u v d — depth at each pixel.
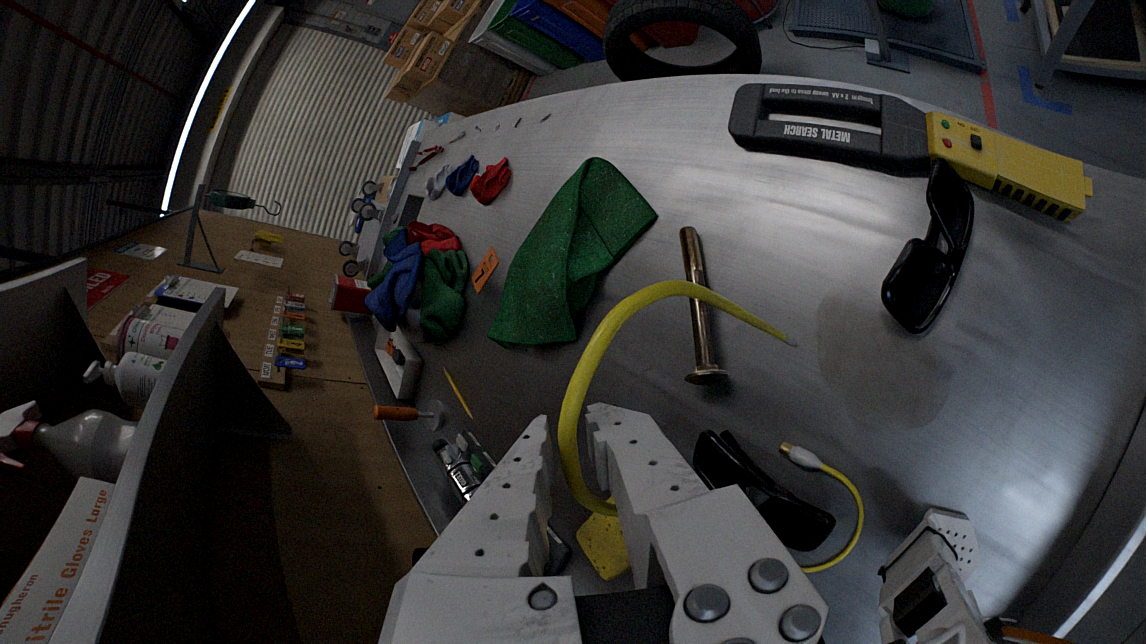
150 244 0.796
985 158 0.121
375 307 0.769
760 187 0.326
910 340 0.208
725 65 1.228
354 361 0.949
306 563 0.326
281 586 0.265
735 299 0.336
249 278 1.120
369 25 2.775
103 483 0.073
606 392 0.434
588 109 0.539
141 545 0.068
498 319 0.571
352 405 0.746
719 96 0.366
